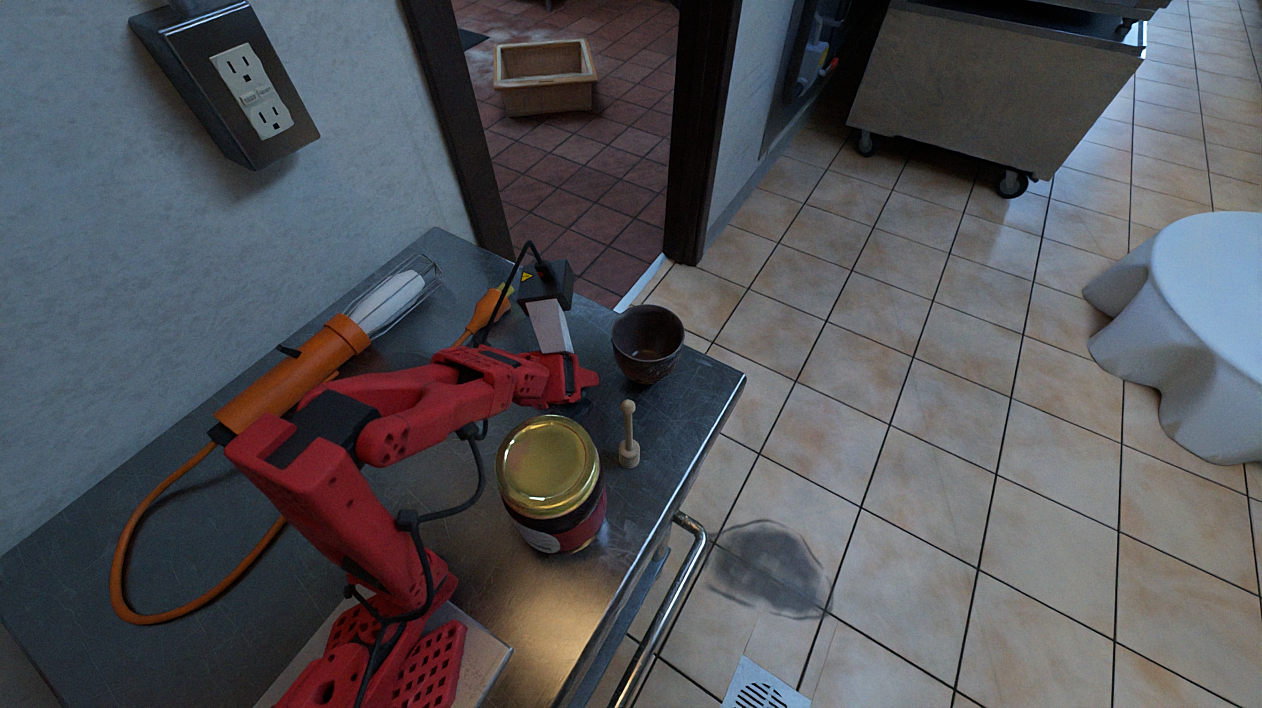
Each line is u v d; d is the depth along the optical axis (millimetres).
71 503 464
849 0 2269
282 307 577
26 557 435
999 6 1828
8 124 347
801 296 1846
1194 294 1485
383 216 641
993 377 1626
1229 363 1347
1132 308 1574
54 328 414
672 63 2994
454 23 590
